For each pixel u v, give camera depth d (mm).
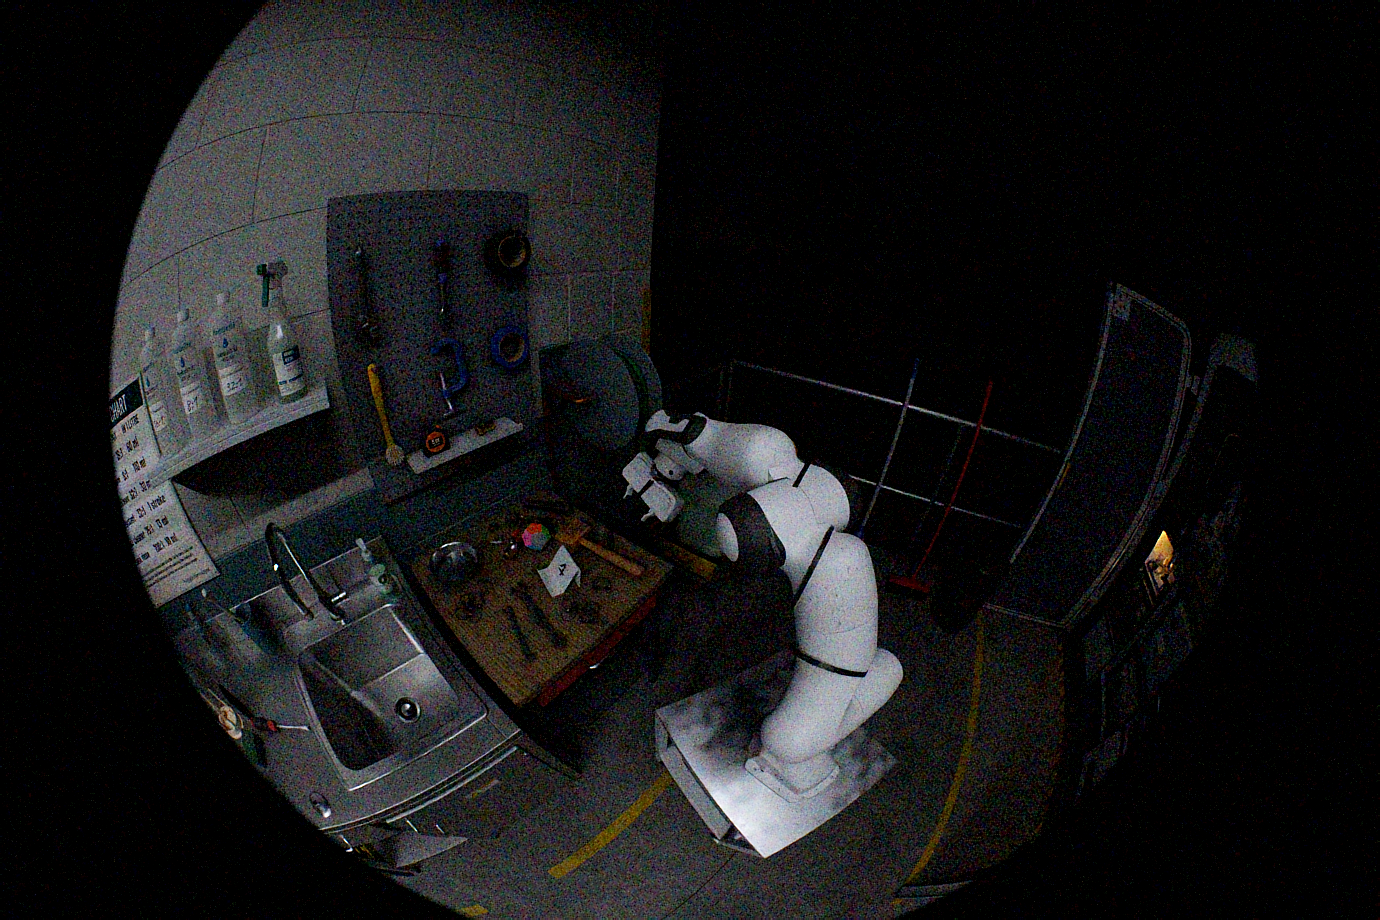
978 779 403
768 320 9877
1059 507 1035
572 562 807
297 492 464
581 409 1061
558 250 994
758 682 660
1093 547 863
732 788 393
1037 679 747
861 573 339
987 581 1148
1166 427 509
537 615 693
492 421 877
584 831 486
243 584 265
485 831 293
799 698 331
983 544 1319
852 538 375
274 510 401
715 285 10482
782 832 269
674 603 1653
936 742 712
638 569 855
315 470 510
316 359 489
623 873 311
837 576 339
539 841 389
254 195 235
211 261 185
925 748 705
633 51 902
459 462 857
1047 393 5828
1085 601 854
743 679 671
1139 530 639
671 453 794
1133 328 637
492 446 945
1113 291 688
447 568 757
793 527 403
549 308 1032
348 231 465
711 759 467
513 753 405
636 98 1011
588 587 808
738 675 682
